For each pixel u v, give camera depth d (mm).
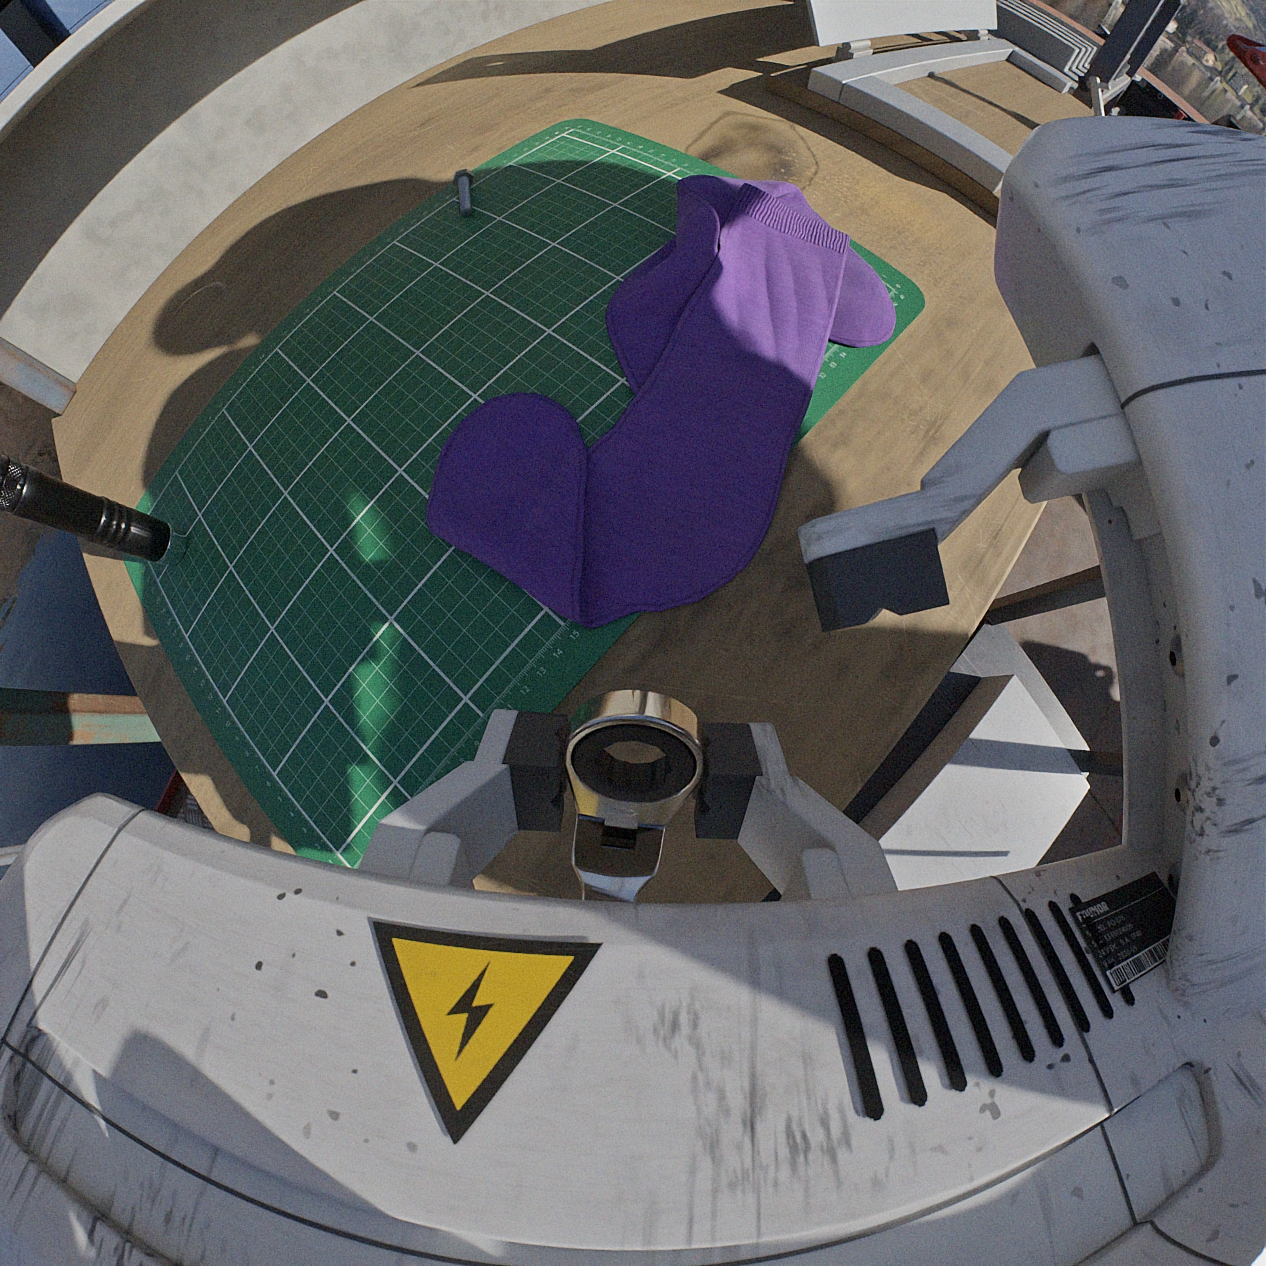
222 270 248
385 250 235
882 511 57
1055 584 644
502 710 97
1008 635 839
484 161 249
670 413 203
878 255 231
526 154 244
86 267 183
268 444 220
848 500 212
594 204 234
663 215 232
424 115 264
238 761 201
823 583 63
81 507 137
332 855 195
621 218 232
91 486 229
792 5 300
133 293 245
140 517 177
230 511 216
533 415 214
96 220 160
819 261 221
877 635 205
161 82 109
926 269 230
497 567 197
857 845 70
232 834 200
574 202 235
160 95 119
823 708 202
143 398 236
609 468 210
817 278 219
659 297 208
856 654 205
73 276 177
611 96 258
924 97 241
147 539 183
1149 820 54
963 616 205
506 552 195
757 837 87
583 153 242
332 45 191
